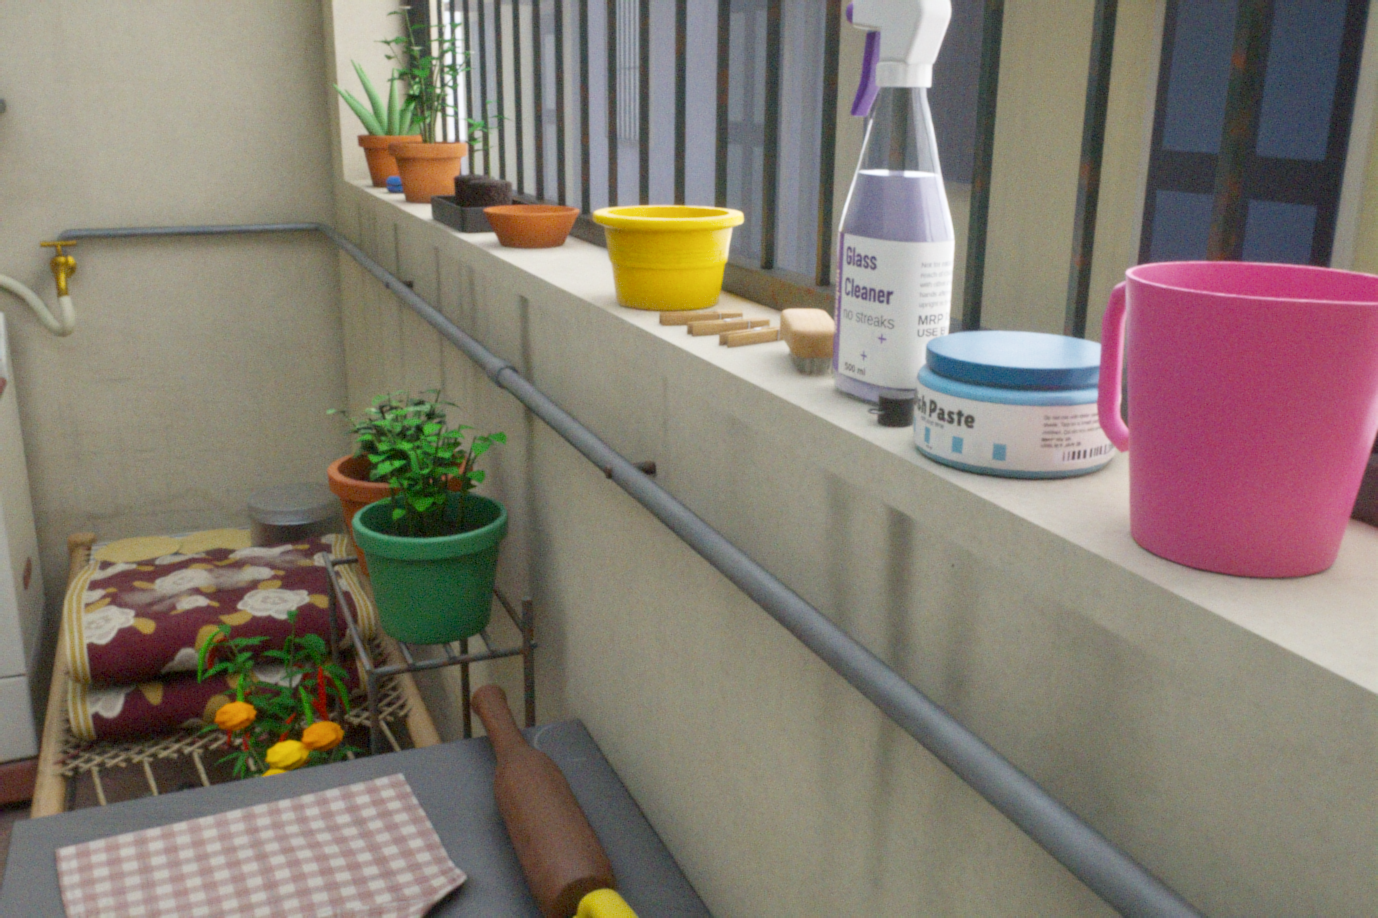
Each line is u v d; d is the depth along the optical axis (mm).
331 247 2903
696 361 965
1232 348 500
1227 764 498
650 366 1060
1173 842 530
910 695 654
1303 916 470
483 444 1388
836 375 845
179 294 2806
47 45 2585
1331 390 493
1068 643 582
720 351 977
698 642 1019
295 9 2743
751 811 951
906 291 776
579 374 1249
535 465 1441
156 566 2178
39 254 2680
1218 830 506
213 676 1976
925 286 776
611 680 1250
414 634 1363
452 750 1296
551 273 1375
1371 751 435
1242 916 498
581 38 1642
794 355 892
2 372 2598
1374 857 438
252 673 1995
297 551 2231
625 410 1130
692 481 997
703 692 1020
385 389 2435
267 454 2971
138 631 1911
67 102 2625
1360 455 514
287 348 2925
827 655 720
